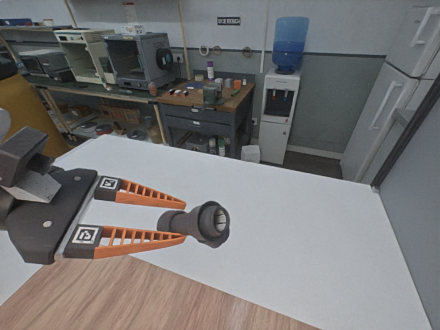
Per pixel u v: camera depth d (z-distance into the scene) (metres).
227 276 0.452
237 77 2.073
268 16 1.717
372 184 0.667
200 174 0.742
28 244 0.148
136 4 2.033
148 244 0.192
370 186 0.682
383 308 0.400
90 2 2.187
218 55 2.055
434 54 1.046
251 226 0.558
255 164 0.788
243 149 1.993
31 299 0.418
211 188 0.682
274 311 0.397
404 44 1.266
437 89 0.460
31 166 0.151
